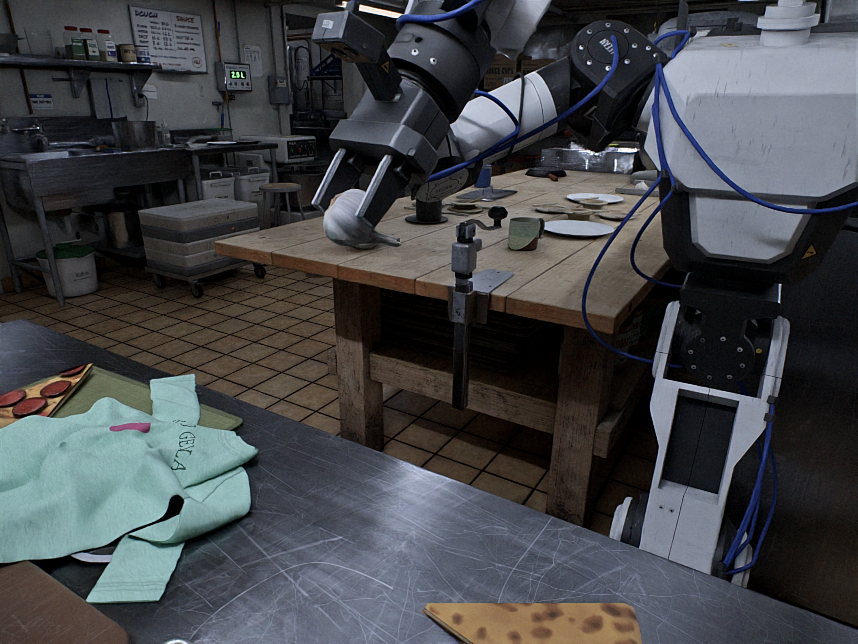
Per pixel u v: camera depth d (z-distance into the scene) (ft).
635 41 2.543
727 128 2.288
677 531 2.859
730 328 2.813
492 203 7.807
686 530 2.844
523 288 4.308
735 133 2.284
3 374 2.761
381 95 1.704
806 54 2.148
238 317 11.732
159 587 1.562
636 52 2.528
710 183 2.418
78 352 3.005
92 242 14.315
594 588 1.582
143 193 14.382
